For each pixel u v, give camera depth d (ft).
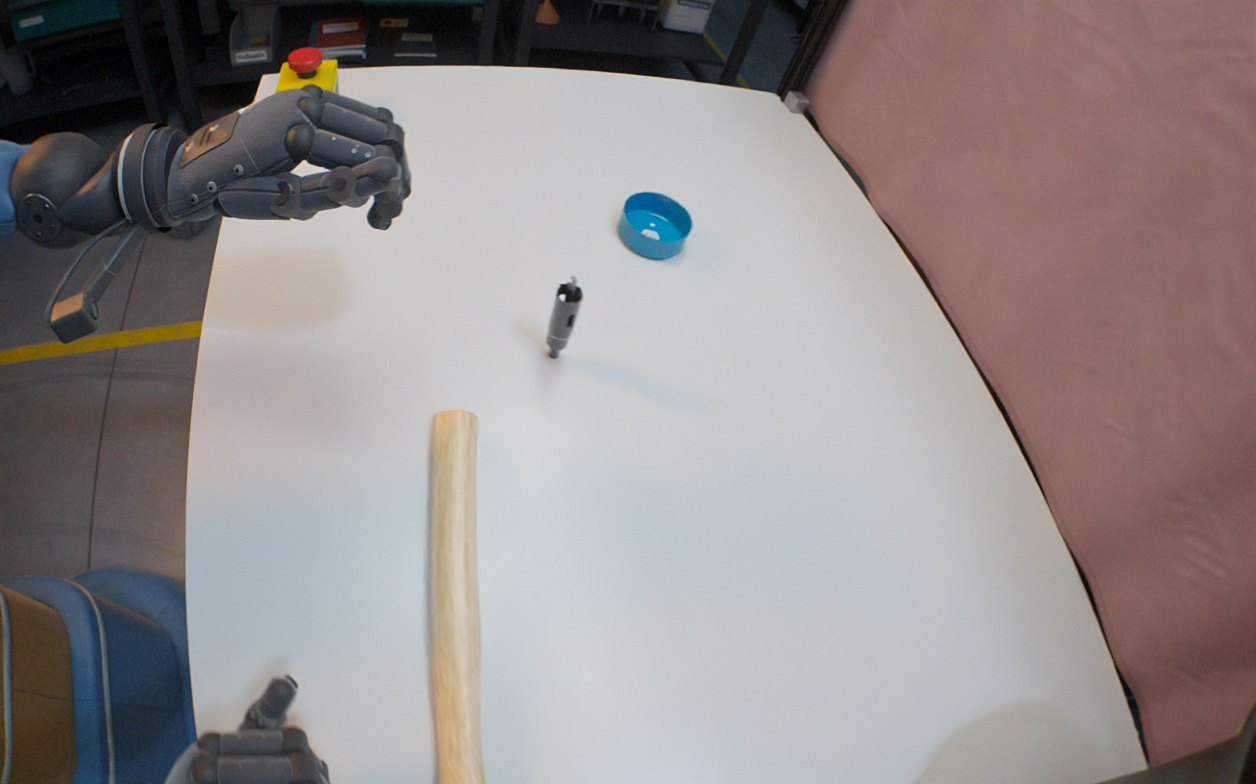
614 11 6.928
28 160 0.669
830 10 2.478
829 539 1.533
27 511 2.792
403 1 4.912
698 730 1.169
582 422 1.537
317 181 0.844
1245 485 1.137
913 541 1.601
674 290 1.896
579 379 1.608
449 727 0.986
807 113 3.340
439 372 1.502
